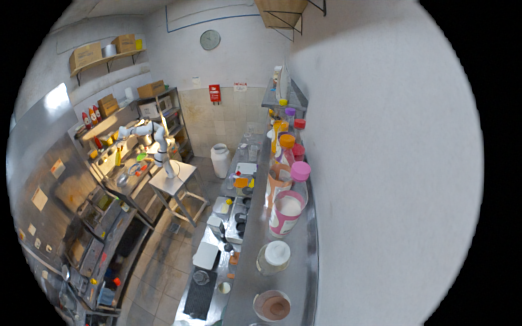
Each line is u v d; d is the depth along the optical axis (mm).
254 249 372
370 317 61
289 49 1477
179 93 2205
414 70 58
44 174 444
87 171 1141
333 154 346
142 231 1621
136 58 1445
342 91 281
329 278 220
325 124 415
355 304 106
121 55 1099
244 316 226
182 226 1910
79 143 979
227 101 2193
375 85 151
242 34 1438
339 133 312
